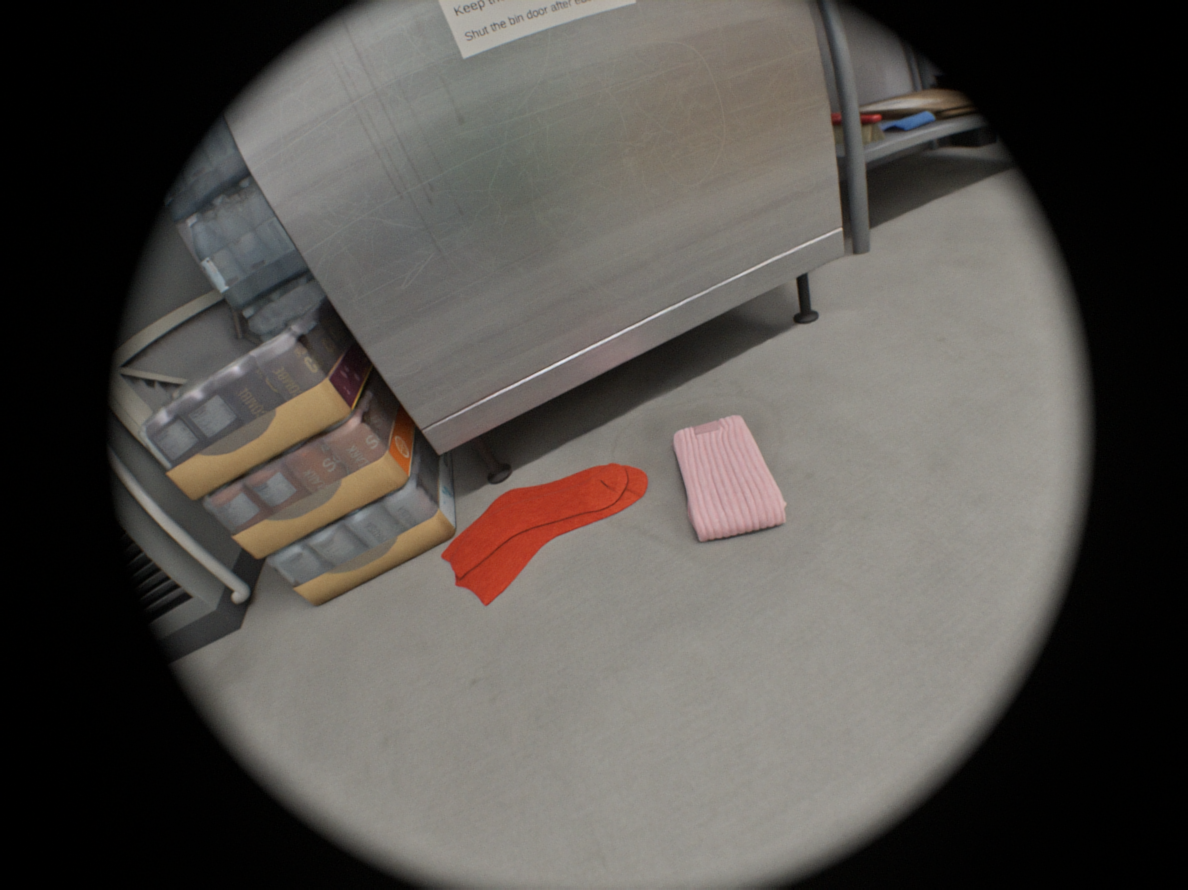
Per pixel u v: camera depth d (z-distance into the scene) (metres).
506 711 0.424
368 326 0.527
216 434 0.483
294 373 0.483
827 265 0.973
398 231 0.489
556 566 0.556
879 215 1.118
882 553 0.417
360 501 0.586
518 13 0.416
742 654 0.392
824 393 0.636
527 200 0.519
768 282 0.686
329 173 0.436
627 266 0.600
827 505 0.486
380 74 0.406
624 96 0.494
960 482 0.440
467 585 0.576
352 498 0.580
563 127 0.492
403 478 0.595
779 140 0.579
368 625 0.582
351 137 0.426
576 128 0.496
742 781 0.311
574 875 0.289
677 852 0.284
